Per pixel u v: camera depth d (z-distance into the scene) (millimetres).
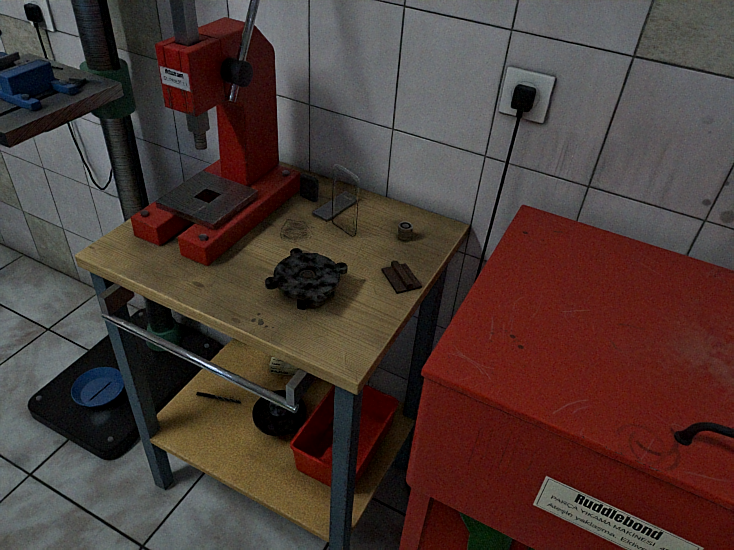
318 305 1000
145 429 1444
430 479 946
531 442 788
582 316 902
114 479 1634
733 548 723
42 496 1585
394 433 1518
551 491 823
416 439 907
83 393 1766
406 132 1220
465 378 796
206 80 1011
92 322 2074
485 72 1072
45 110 1157
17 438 1712
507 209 1207
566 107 1039
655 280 979
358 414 1027
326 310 1040
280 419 1449
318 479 1393
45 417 1714
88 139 1728
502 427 798
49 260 2253
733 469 713
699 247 1066
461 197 1242
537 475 819
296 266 1060
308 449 1459
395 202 1312
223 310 1024
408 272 1124
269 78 1172
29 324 2049
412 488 1007
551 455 783
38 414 1721
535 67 1027
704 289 969
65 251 2157
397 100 1187
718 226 1030
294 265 1062
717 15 866
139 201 1599
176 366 1884
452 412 829
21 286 2189
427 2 1052
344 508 1189
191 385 1595
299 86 1279
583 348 851
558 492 817
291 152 1392
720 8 860
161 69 996
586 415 761
